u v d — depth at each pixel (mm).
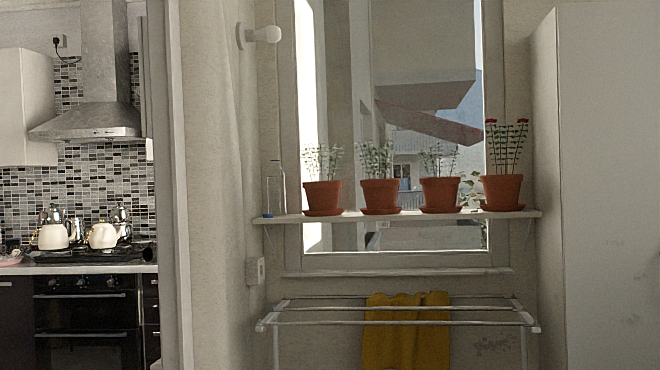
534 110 1917
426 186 1884
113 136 3342
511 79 1975
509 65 1975
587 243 1592
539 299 1940
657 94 1558
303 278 2094
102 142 3816
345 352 2079
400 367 1969
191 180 1673
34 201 3922
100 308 3168
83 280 3164
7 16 3915
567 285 1602
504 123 2011
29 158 3604
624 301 1582
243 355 1826
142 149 3806
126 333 3144
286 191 2125
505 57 1976
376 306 1994
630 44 1564
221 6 1726
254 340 1954
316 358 2094
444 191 1861
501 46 2006
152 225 3809
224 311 1669
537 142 1887
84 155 3864
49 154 3802
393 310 1827
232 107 1798
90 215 3869
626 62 1566
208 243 1671
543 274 1865
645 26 1557
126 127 3334
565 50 1587
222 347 1673
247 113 1961
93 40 3624
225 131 1722
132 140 3735
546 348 1861
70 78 3864
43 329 3219
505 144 2012
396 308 1825
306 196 1958
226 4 1774
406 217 1848
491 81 2013
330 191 1921
